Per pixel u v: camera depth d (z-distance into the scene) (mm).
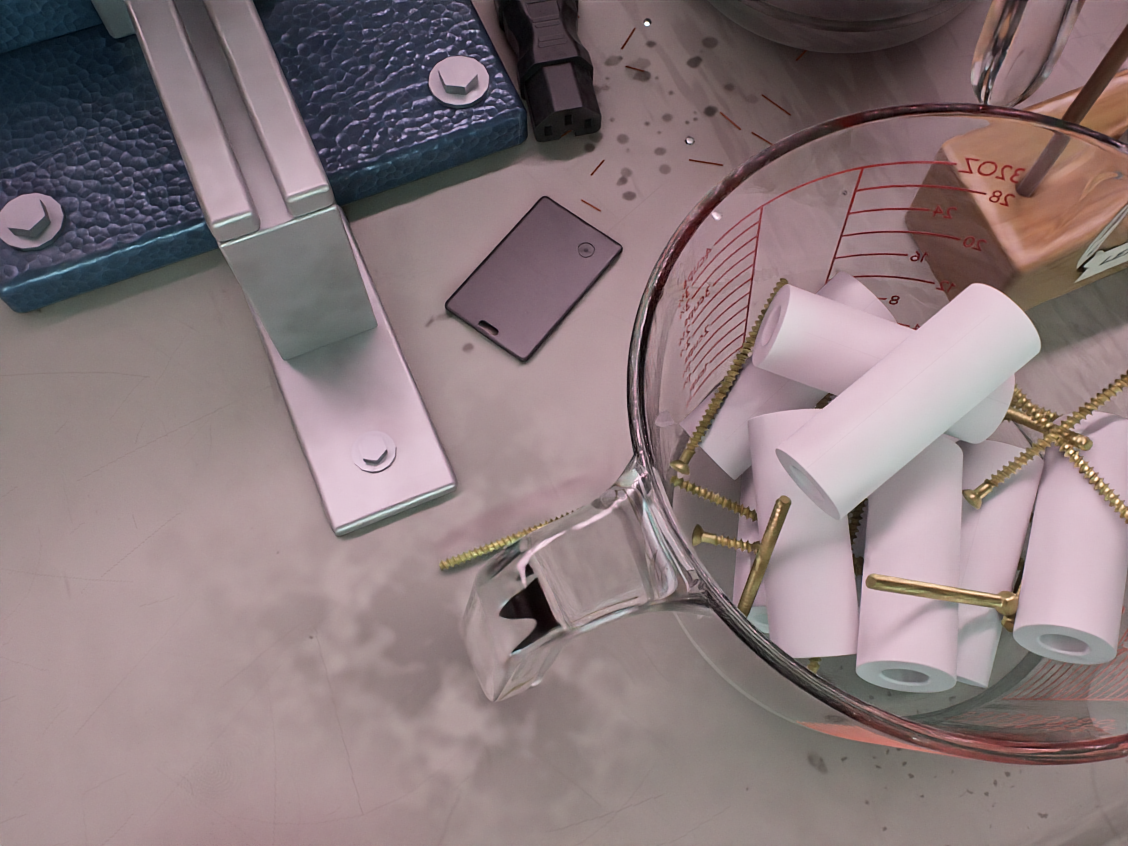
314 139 356
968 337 242
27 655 311
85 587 319
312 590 319
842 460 239
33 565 321
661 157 377
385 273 359
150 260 350
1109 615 251
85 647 312
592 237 362
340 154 354
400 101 362
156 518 327
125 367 345
